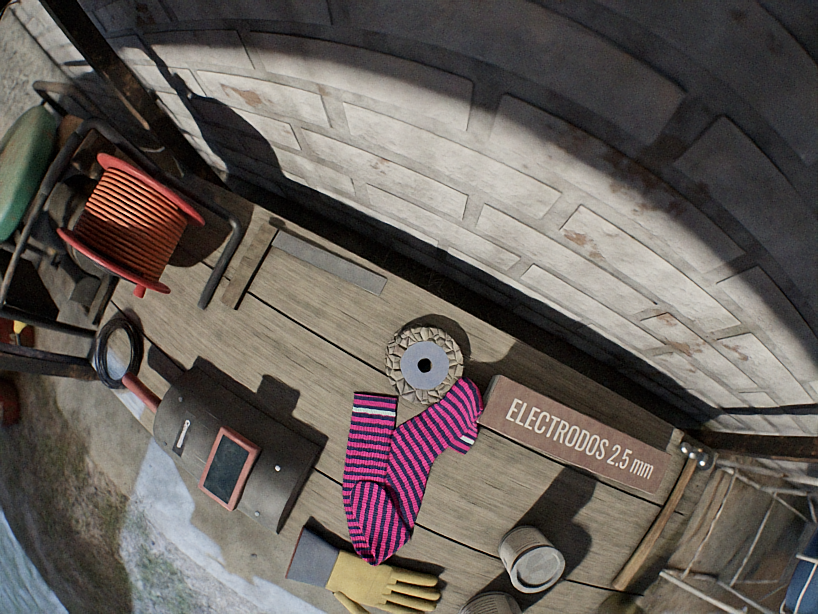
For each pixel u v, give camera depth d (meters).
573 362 0.729
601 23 0.139
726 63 0.099
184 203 0.413
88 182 0.603
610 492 0.463
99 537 0.629
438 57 0.240
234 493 0.415
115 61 0.297
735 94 0.113
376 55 0.262
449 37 0.210
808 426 0.293
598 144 0.234
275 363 0.529
